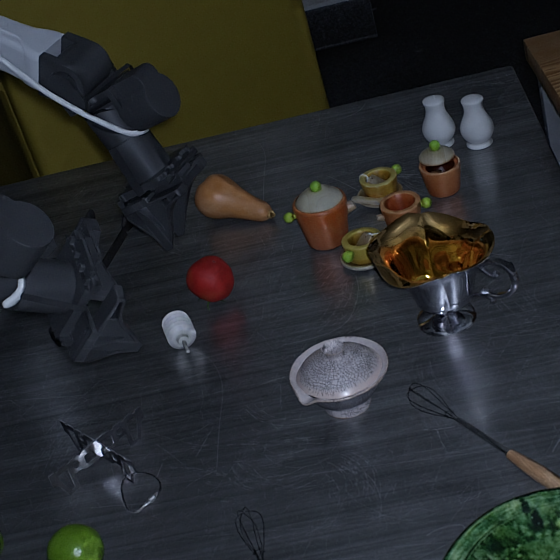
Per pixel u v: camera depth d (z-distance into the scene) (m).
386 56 4.256
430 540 1.294
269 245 1.825
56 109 3.046
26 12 2.925
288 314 1.675
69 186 2.125
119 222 1.984
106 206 2.037
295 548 1.330
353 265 1.714
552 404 1.414
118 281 1.843
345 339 1.515
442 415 1.443
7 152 3.382
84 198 2.077
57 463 1.538
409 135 1.988
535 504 1.252
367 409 1.482
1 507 1.497
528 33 4.141
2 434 1.612
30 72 1.587
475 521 1.249
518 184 1.798
